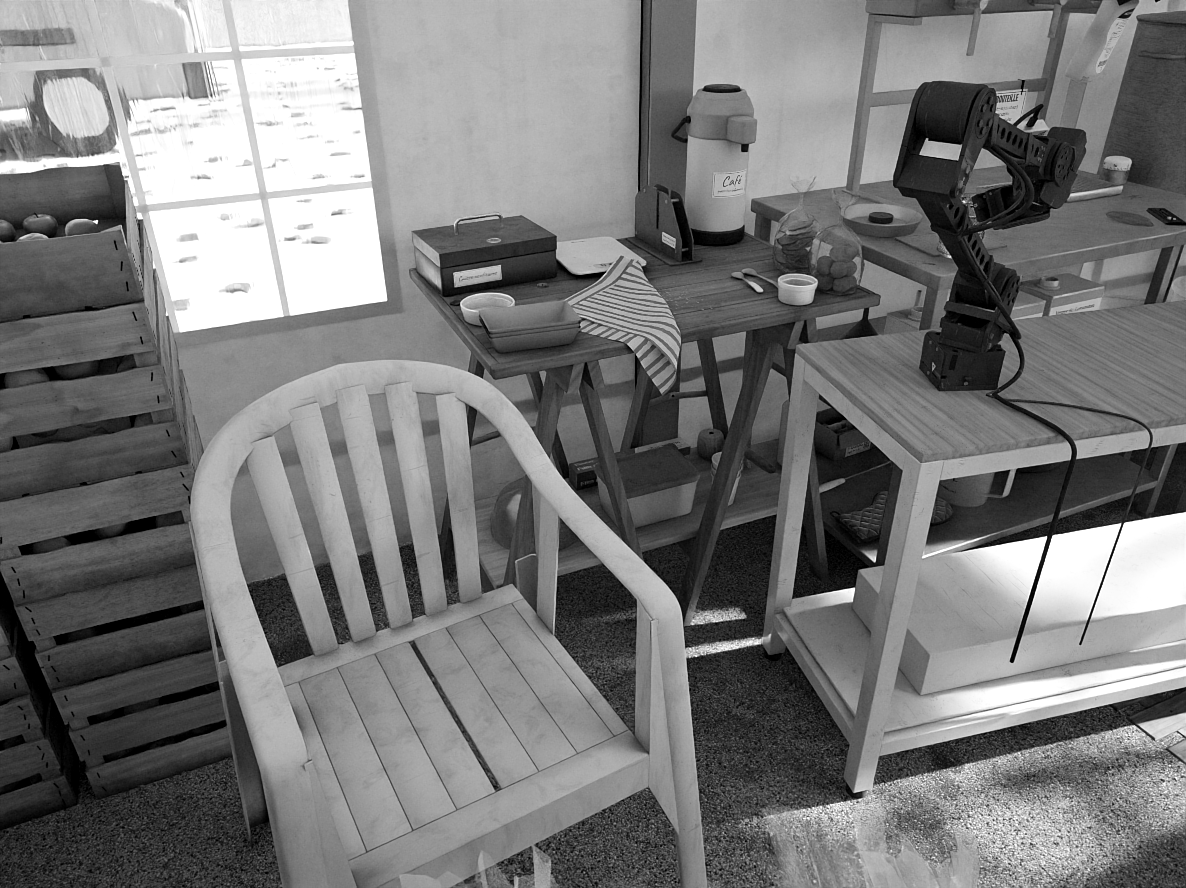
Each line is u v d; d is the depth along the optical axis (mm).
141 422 1380
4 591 1483
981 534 2116
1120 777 1645
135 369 1303
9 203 1566
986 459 1279
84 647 1481
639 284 1759
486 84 1876
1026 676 1667
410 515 1360
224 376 1919
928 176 1097
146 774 1640
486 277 1757
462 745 1187
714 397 2276
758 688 1849
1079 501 2236
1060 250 1764
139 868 1501
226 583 1116
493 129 1925
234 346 1899
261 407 1218
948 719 1592
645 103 2005
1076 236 1846
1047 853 1509
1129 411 1347
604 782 1146
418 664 1322
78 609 1446
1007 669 1653
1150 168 2273
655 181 2076
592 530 1228
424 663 1400
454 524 1396
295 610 2081
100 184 1612
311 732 1209
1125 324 1650
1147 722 1760
